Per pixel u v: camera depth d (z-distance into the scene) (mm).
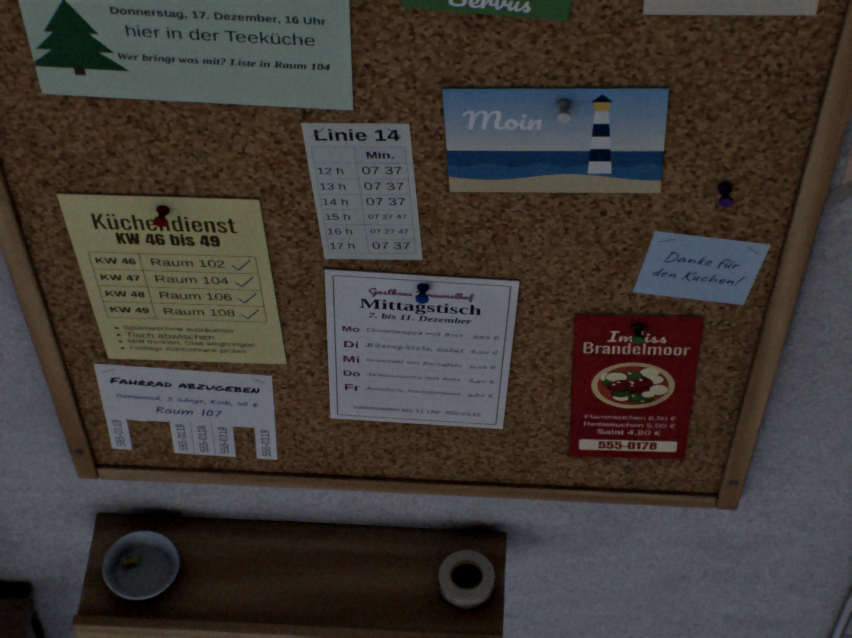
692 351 1356
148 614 1591
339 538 1635
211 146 1193
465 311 1330
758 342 1337
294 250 1284
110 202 1248
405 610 1591
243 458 1535
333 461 1530
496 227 1247
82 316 1370
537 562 1685
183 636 1579
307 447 1513
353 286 1313
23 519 1676
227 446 1520
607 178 1193
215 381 1436
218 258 1294
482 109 1144
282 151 1193
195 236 1274
